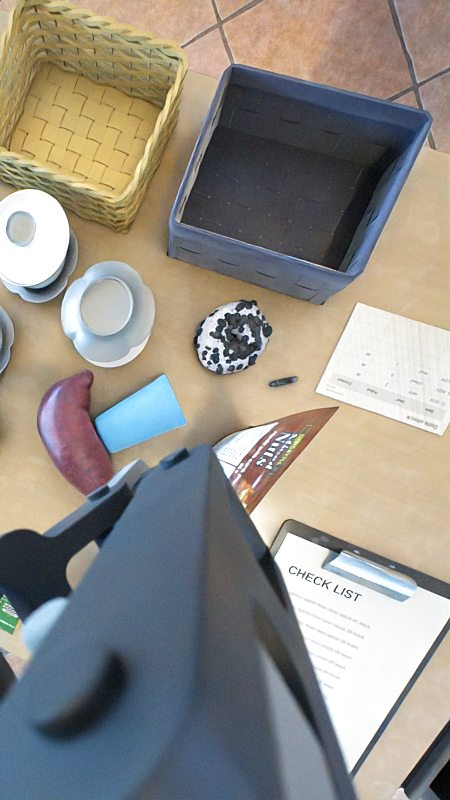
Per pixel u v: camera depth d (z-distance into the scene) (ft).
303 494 1.468
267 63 3.736
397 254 1.311
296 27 3.656
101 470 1.392
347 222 1.317
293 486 1.470
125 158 1.417
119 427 1.391
